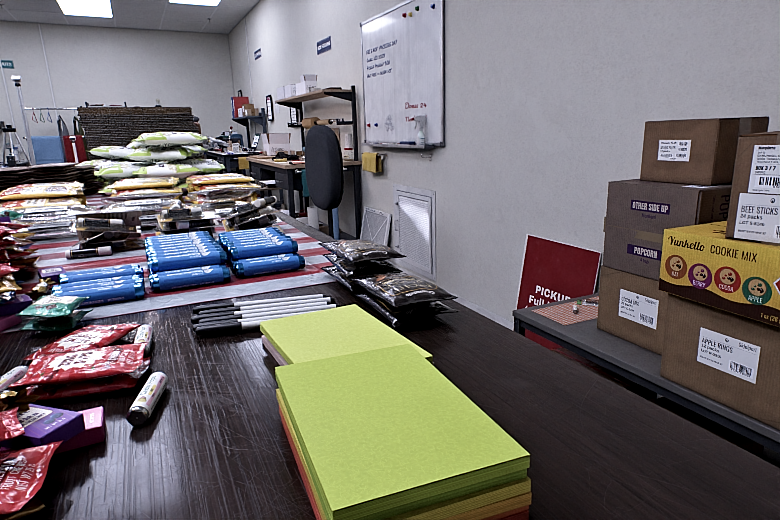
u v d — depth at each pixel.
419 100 3.352
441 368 0.456
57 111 8.147
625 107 1.995
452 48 2.975
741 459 0.327
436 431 0.288
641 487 0.303
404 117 3.564
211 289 0.705
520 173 2.582
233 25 8.244
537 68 2.388
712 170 1.432
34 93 7.988
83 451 0.355
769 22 1.536
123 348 0.460
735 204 1.169
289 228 1.128
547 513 0.285
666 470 0.318
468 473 0.255
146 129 2.423
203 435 0.368
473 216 2.996
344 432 0.290
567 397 0.403
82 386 0.423
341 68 4.523
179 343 0.529
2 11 7.131
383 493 0.241
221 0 6.673
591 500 0.294
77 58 8.118
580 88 2.178
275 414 0.391
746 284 1.159
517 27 2.474
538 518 0.282
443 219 3.302
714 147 1.419
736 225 1.174
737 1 1.605
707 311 1.281
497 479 0.265
